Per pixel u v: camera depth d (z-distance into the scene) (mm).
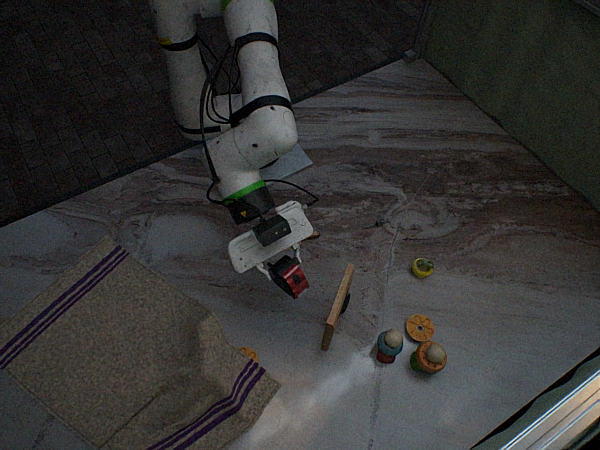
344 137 1663
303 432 1138
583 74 1353
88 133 2614
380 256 1406
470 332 1284
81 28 3117
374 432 1142
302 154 1594
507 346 1264
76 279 1340
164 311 1294
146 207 1484
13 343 1237
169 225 1450
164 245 1411
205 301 1317
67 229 1435
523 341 1273
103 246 1400
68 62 2930
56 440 1118
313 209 1493
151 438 1102
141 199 1501
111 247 1399
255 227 937
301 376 1210
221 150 941
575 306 1331
